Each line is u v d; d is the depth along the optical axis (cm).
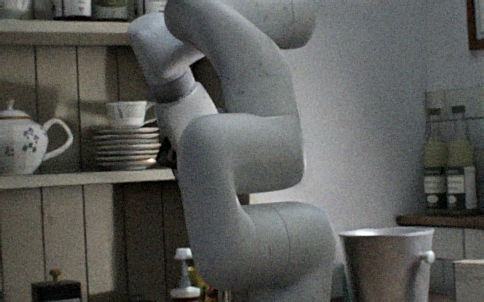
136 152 210.2
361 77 265.2
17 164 198.6
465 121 262.2
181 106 179.0
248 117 123.0
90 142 226.0
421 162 274.2
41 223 219.8
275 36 134.2
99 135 211.1
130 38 173.5
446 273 255.3
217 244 116.9
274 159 122.1
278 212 121.3
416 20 275.0
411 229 225.8
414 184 272.8
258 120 123.0
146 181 232.4
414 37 274.4
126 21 231.2
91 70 226.7
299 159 124.8
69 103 223.9
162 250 233.8
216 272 117.3
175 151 181.8
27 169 200.8
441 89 270.8
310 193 256.1
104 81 228.1
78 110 225.5
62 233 222.1
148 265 232.0
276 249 118.7
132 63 231.7
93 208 225.8
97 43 222.9
